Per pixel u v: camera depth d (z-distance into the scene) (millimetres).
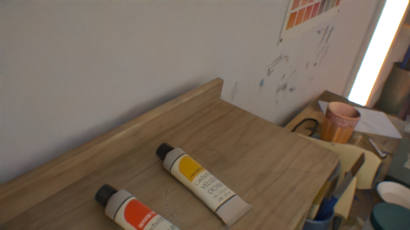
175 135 477
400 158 957
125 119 469
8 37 299
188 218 363
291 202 409
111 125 451
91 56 380
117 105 445
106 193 336
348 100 1264
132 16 406
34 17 310
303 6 840
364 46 1707
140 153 434
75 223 334
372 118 1178
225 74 656
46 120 365
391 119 1198
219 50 602
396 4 2563
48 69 343
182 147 458
